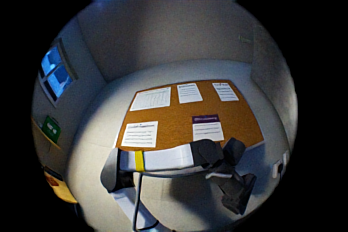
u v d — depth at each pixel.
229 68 0.720
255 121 0.290
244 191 0.066
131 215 0.086
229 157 0.150
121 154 0.193
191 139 0.367
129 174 0.213
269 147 0.168
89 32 0.506
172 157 0.181
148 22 0.644
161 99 0.590
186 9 0.433
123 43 0.877
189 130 0.398
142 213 0.096
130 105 0.648
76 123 0.766
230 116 0.372
